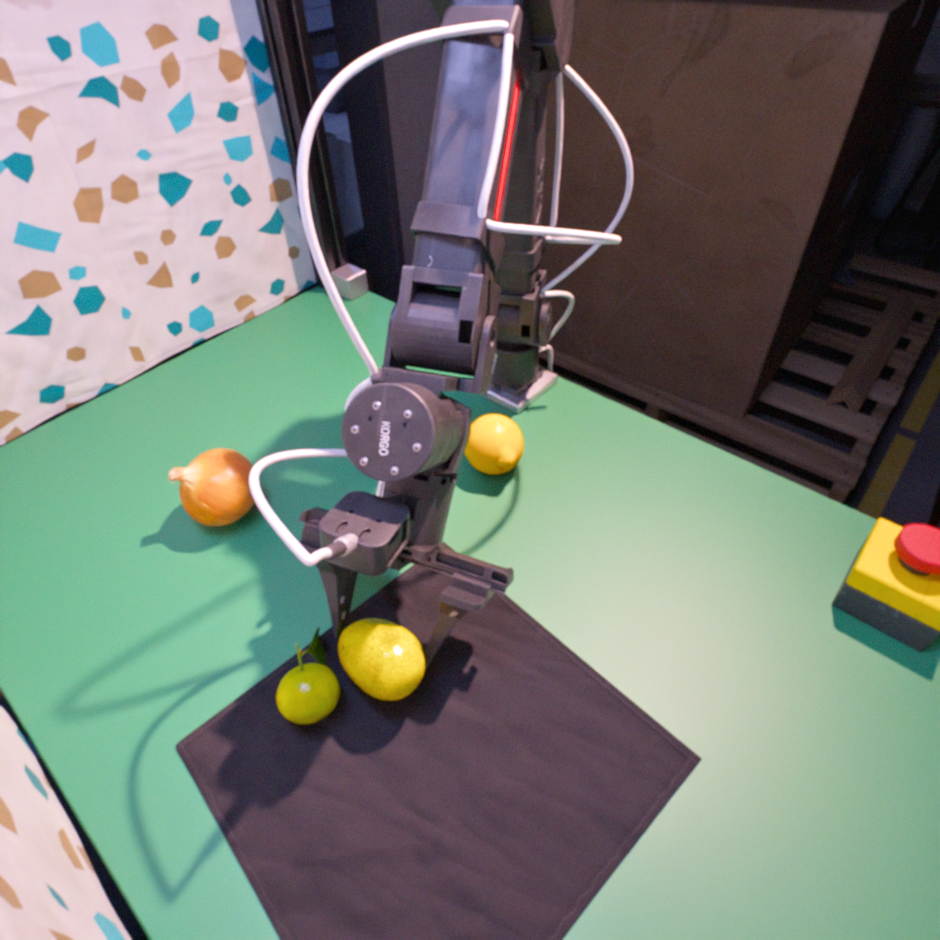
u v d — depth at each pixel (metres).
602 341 1.760
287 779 0.439
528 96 0.491
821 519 0.592
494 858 0.400
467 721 0.464
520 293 0.622
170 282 0.796
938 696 0.466
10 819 0.335
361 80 1.436
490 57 0.412
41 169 0.637
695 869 0.392
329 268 0.922
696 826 0.409
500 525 0.602
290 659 0.506
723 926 0.371
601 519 0.603
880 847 0.397
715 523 0.594
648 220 1.473
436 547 0.461
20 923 0.261
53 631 0.535
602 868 0.393
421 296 0.438
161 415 0.748
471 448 0.621
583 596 0.540
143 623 0.538
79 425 0.740
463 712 0.469
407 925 0.376
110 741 0.465
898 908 0.374
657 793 0.424
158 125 0.704
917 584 0.475
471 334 0.459
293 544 0.339
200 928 0.380
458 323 0.424
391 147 1.523
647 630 0.514
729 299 1.457
